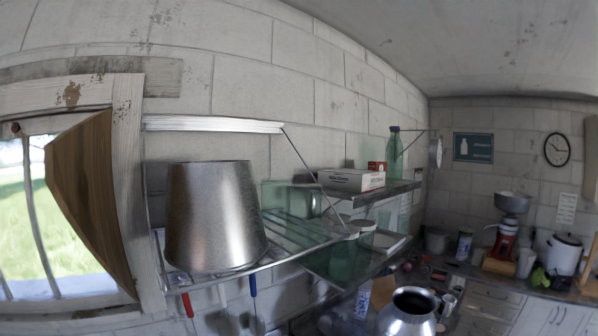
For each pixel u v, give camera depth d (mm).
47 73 225
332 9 660
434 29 656
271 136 679
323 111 817
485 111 1294
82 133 177
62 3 182
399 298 637
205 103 529
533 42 398
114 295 400
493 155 1293
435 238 1442
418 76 1250
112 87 350
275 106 674
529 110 954
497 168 1271
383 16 658
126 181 407
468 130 1453
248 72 595
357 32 822
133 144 409
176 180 313
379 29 766
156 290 465
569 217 695
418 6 536
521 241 1079
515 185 1141
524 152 1051
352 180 633
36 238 253
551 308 507
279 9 623
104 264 226
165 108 462
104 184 297
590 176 477
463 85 1206
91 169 219
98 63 318
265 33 607
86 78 299
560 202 779
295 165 756
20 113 190
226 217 324
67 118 299
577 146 609
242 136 614
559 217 781
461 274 1097
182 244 307
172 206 316
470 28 550
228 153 593
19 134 203
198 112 521
